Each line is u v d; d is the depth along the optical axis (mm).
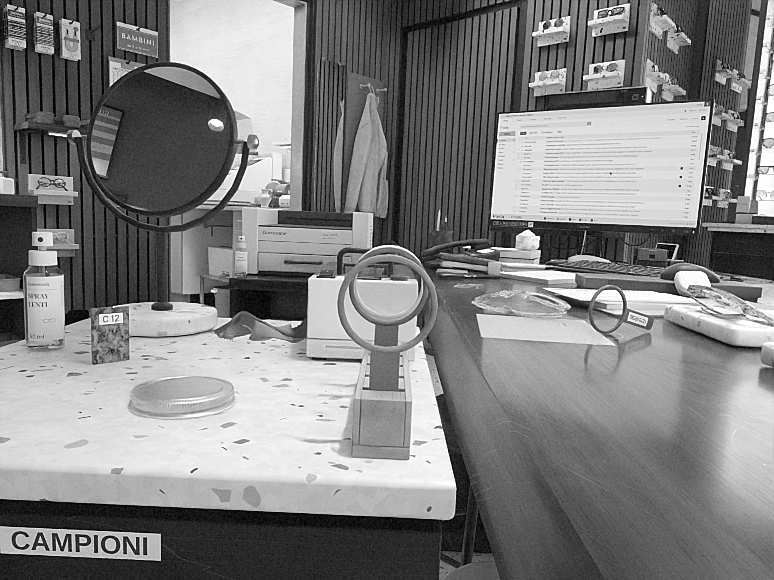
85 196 2687
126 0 2712
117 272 2842
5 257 2302
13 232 2208
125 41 2707
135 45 2741
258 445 358
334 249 1677
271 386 480
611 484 302
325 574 332
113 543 330
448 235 1889
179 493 319
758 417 423
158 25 2831
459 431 460
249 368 532
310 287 557
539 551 265
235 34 5257
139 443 353
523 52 3264
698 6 3427
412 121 3810
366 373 395
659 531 257
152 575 333
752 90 3070
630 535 253
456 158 3591
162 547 331
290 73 4763
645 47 2814
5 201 1975
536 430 376
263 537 330
